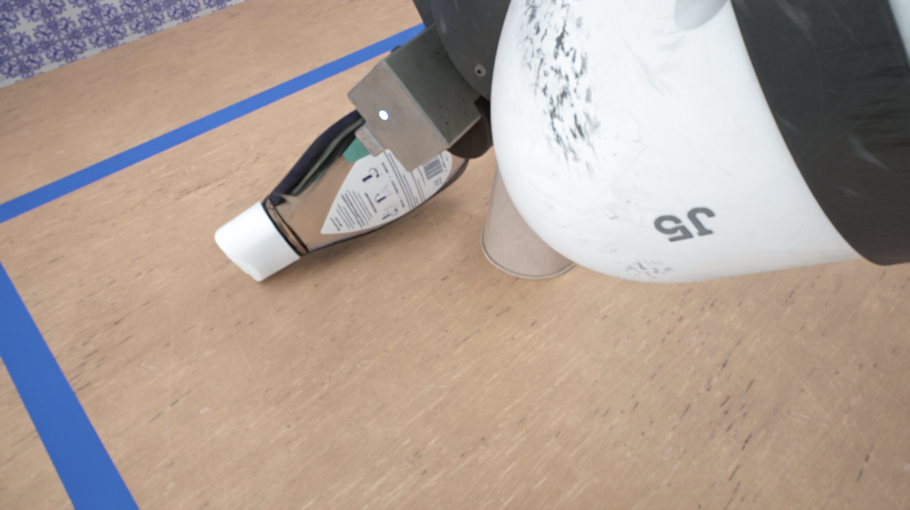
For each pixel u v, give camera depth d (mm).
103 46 675
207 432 352
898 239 98
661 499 318
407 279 430
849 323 393
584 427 348
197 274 439
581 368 375
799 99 86
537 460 335
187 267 444
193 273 440
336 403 363
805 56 83
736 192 103
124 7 669
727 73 92
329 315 409
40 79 639
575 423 349
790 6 82
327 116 575
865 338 384
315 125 565
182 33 703
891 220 93
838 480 322
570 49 110
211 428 354
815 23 80
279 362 384
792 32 83
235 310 415
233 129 565
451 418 354
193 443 348
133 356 391
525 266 421
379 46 667
